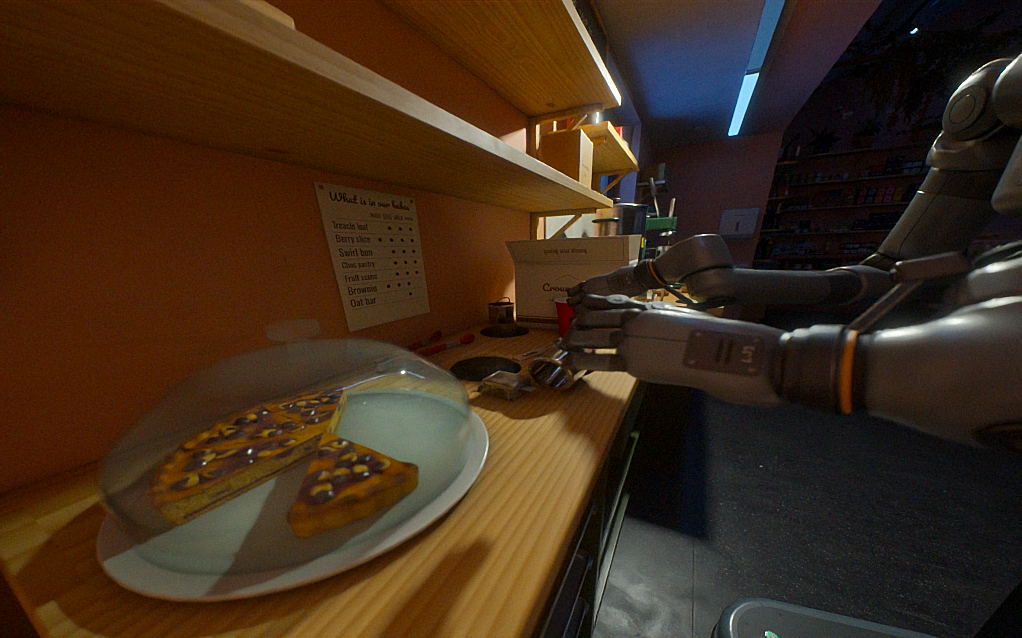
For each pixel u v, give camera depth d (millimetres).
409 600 196
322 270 529
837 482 1313
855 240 4577
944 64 2694
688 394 1246
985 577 929
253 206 435
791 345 187
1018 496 1216
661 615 856
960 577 931
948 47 2621
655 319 237
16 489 302
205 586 197
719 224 3282
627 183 2747
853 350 171
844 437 1614
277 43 213
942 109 3862
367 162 464
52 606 198
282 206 465
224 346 431
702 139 3113
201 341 409
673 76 1947
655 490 1297
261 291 458
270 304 471
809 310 4607
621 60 1766
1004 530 1077
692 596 901
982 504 1184
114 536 234
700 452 1528
